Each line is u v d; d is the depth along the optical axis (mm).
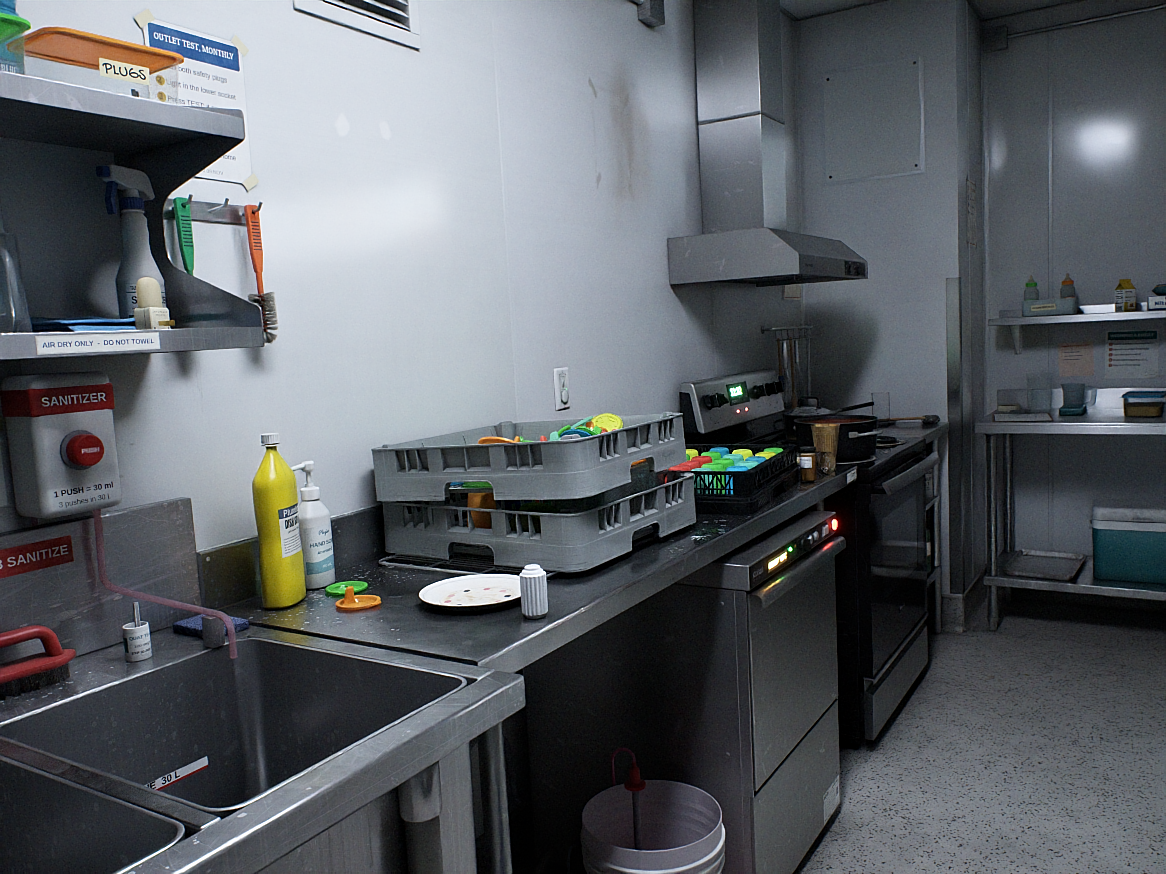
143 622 1400
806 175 4139
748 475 2180
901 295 3988
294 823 913
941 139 3830
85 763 1252
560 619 1471
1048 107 4137
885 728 3118
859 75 3966
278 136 1750
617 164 2809
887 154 3945
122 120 1280
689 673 2092
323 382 1849
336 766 995
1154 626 3954
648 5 2878
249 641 1457
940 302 3908
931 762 2863
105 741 1275
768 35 3193
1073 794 2630
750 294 3696
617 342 2821
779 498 2372
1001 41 4165
